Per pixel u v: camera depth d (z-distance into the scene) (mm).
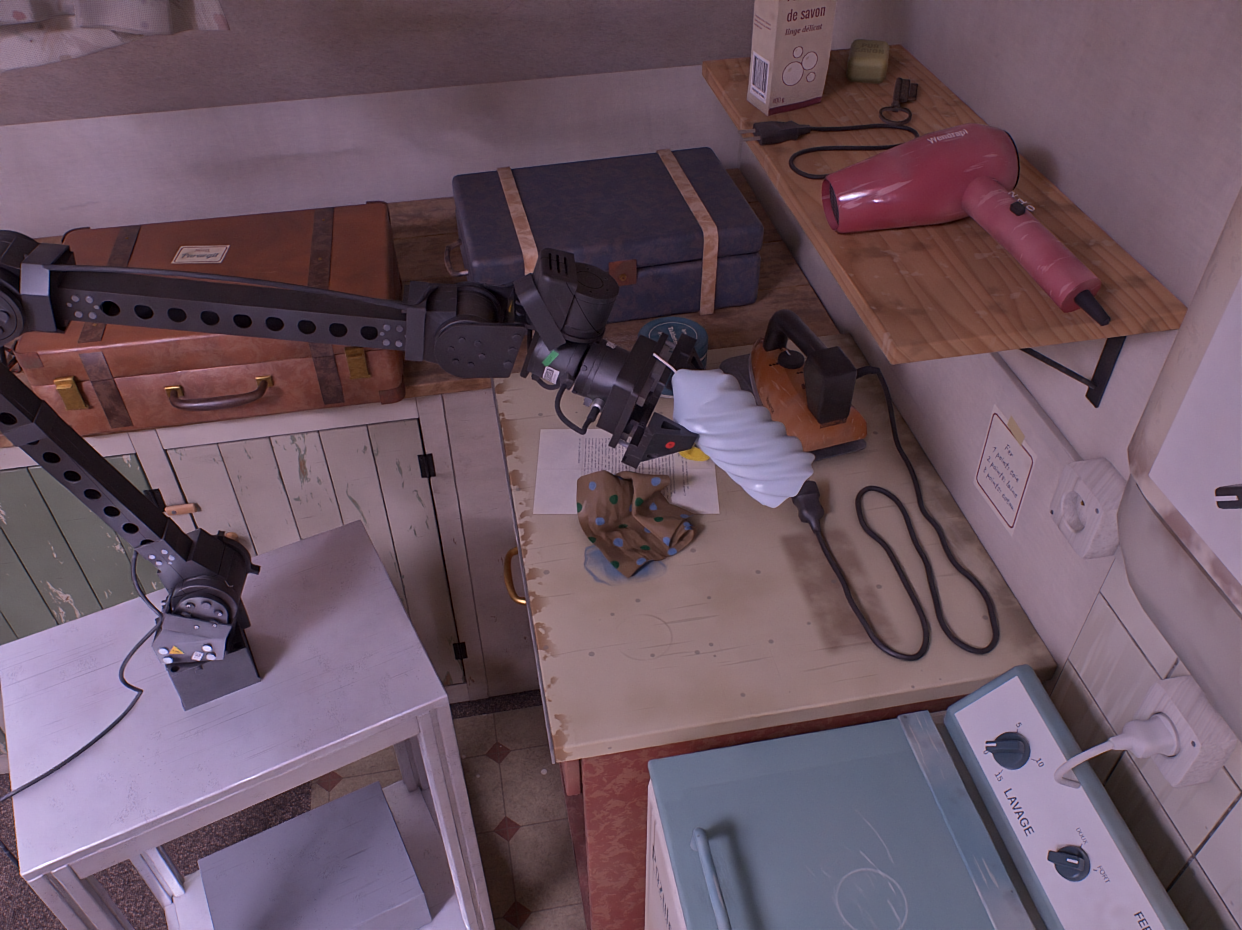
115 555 1689
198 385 1438
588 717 1079
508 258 1526
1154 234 877
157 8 1039
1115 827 889
